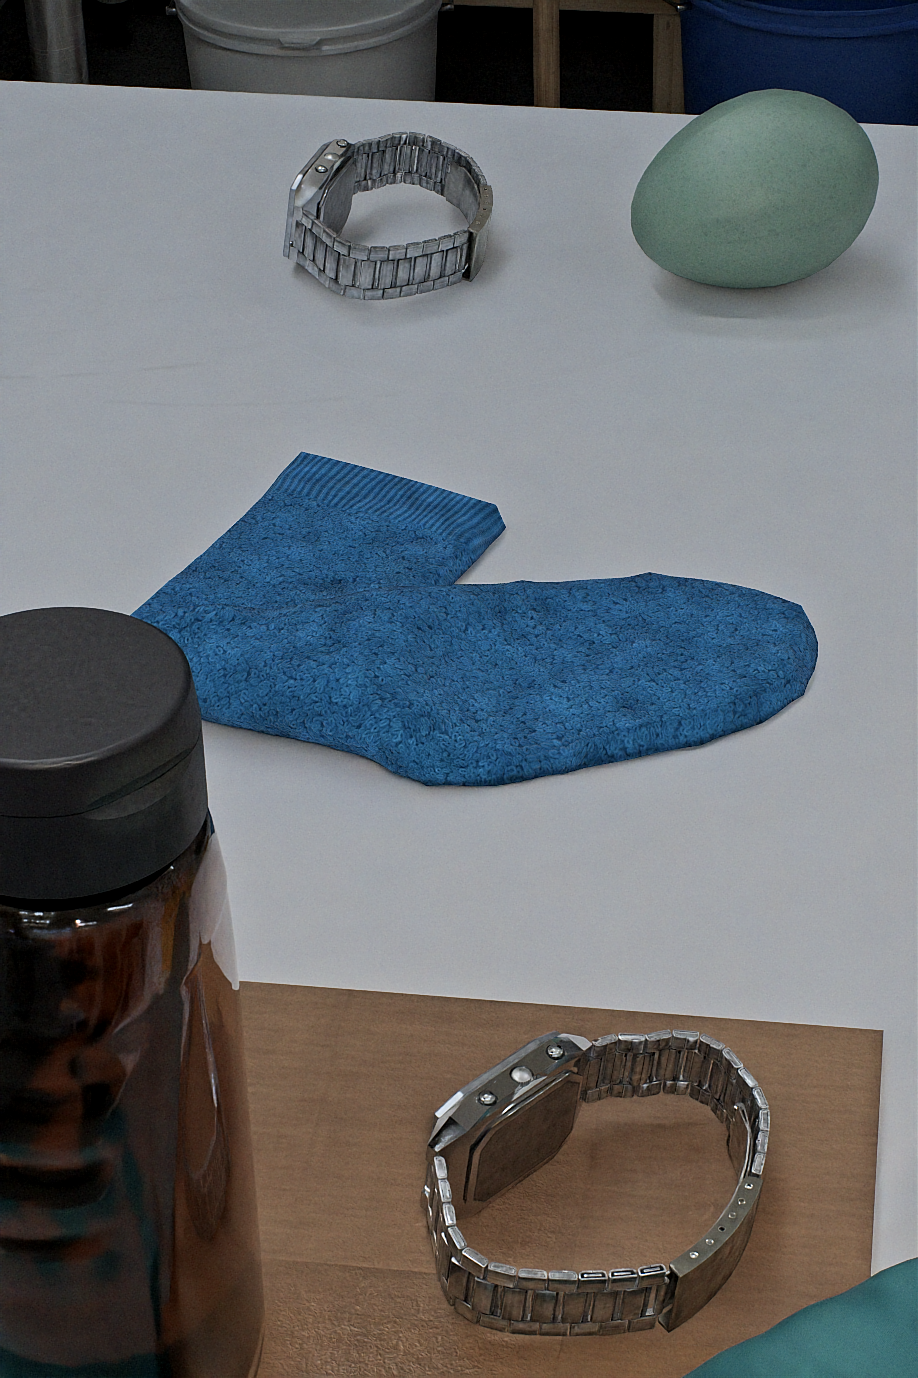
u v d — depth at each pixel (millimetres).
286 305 975
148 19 3343
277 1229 644
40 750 496
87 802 498
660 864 745
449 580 839
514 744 771
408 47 2777
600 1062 654
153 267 998
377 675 772
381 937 725
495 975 714
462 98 3164
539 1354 615
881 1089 680
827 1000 704
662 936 723
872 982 709
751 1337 617
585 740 773
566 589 821
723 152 940
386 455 901
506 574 848
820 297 971
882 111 2769
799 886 737
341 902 736
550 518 871
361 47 2738
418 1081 680
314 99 1097
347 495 868
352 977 714
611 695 788
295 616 790
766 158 937
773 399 921
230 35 2744
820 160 940
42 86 1111
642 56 3237
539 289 980
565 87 3180
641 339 952
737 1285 629
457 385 932
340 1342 619
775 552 854
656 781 772
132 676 512
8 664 516
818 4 2981
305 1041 691
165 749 504
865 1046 685
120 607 840
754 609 818
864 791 766
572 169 1048
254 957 721
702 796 766
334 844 754
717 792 767
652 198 948
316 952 722
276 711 774
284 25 2721
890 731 786
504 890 738
